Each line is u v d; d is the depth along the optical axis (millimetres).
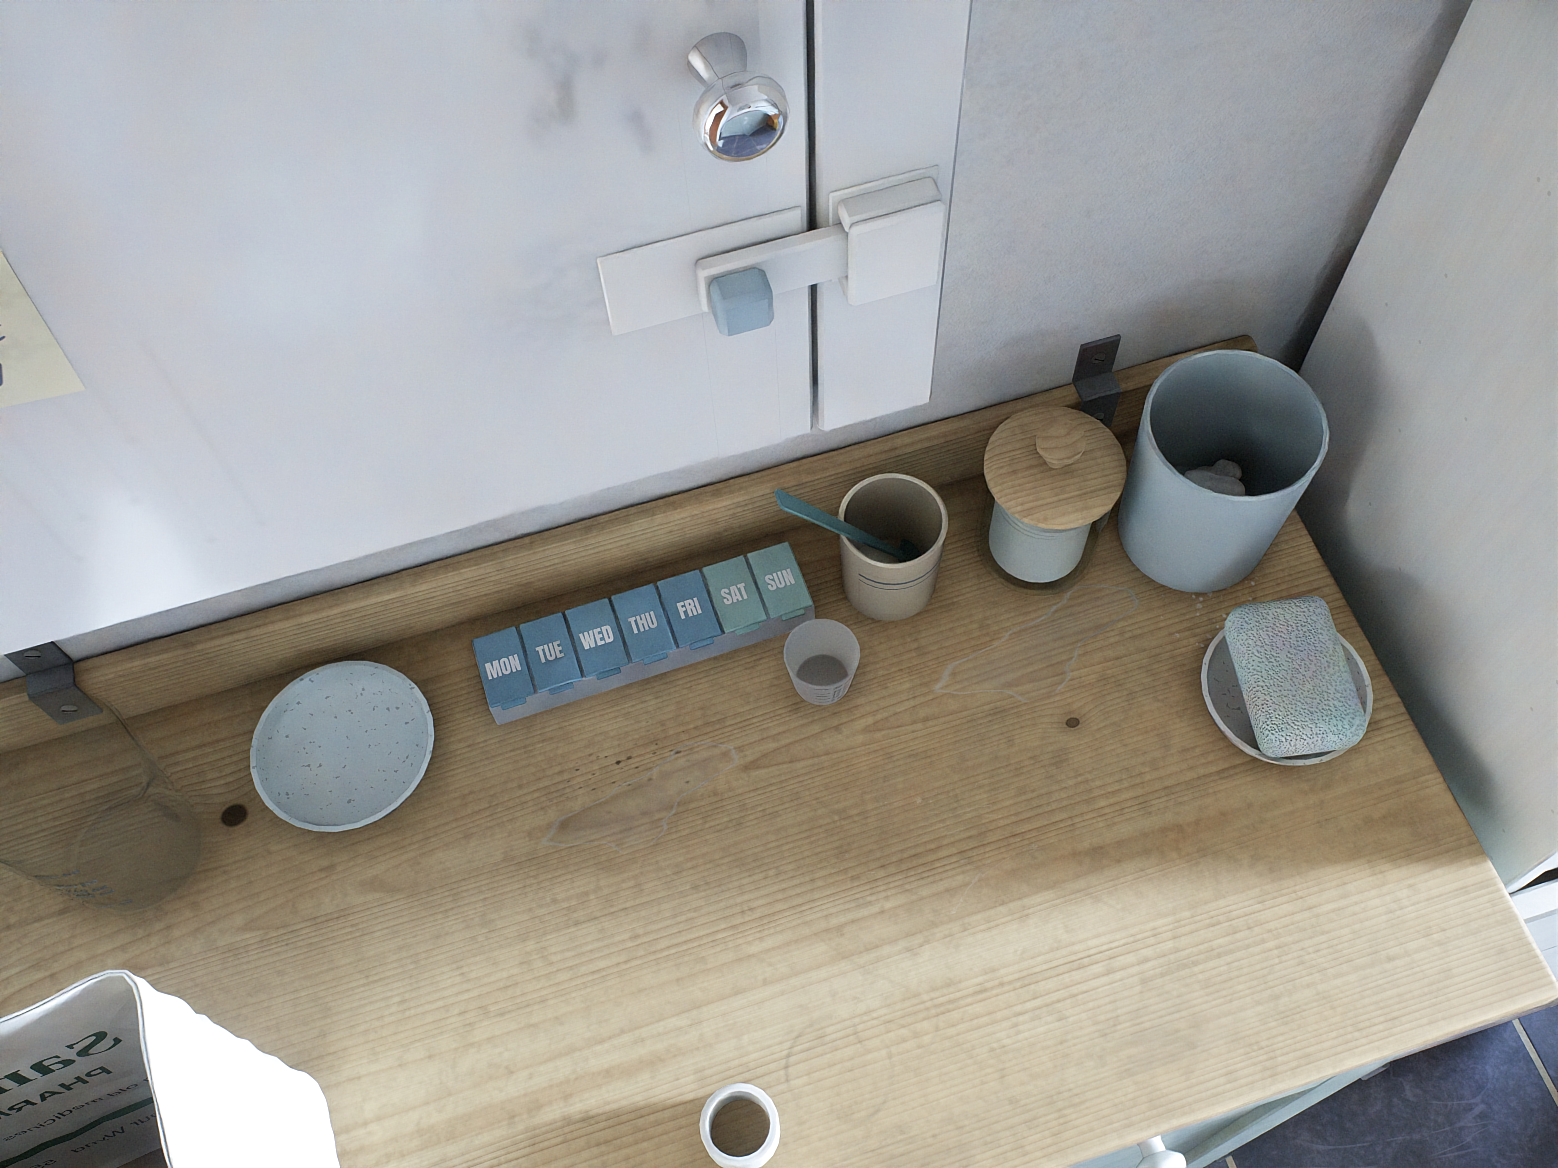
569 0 336
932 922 794
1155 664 859
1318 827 813
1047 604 879
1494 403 736
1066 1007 772
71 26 305
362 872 814
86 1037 597
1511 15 648
